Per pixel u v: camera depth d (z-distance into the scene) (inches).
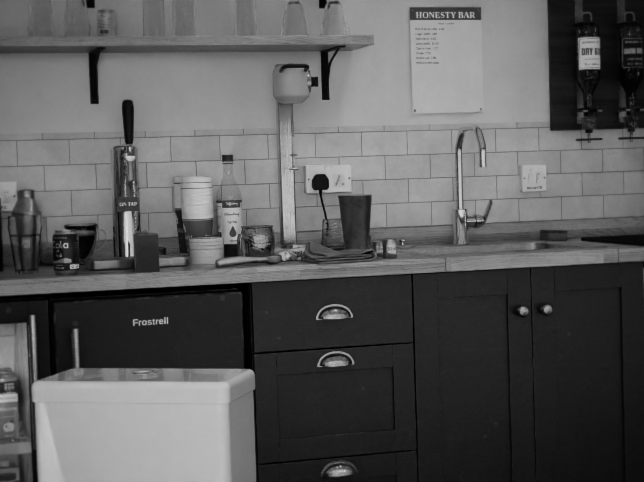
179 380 101.41
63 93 166.97
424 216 179.81
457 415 157.33
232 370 105.62
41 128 166.42
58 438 103.07
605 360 162.13
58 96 166.82
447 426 157.05
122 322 147.02
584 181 185.82
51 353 147.65
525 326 158.85
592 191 186.19
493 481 158.85
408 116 179.02
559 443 160.93
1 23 164.69
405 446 155.43
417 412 155.67
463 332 157.14
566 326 160.60
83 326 145.92
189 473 100.78
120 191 158.51
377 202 177.99
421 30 178.61
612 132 186.66
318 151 175.59
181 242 165.26
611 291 161.99
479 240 181.52
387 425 155.09
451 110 180.15
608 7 184.99
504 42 182.24
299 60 174.78
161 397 100.79
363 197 163.40
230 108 172.61
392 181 178.44
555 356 160.02
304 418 152.42
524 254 157.61
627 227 187.29
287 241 166.71
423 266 154.35
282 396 151.64
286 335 151.17
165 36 161.36
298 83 160.35
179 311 148.64
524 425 159.29
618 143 186.96
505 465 159.18
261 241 155.16
